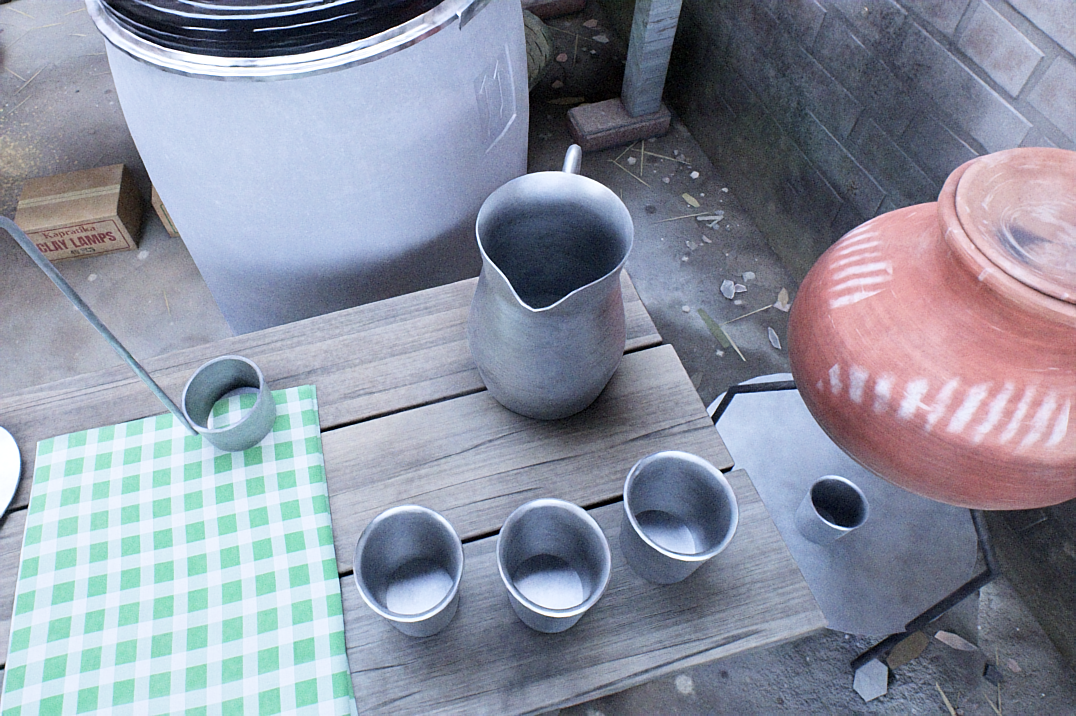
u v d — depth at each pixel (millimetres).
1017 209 641
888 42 1133
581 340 535
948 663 1102
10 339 1633
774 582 534
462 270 928
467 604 543
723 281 1555
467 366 666
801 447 1108
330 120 697
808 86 1345
